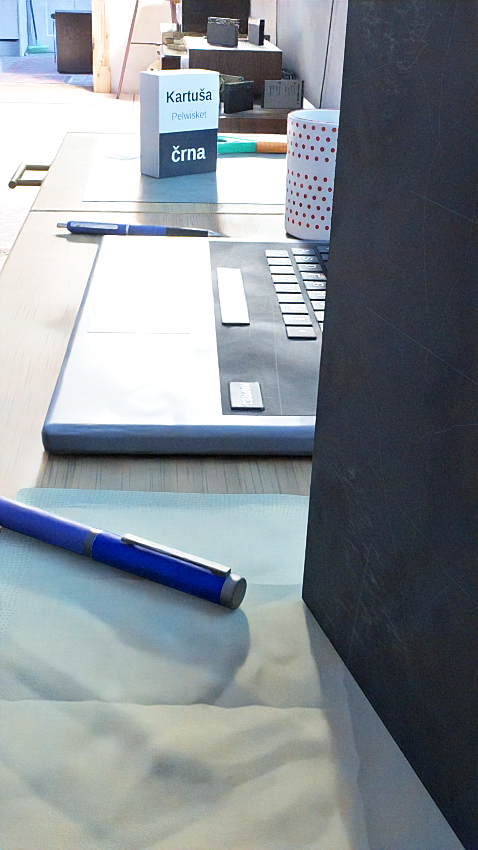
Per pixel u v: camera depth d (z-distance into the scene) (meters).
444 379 0.224
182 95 0.942
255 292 0.590
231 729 0.275
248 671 0.298
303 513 0.386
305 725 0.277
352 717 0.282
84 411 0.428
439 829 0.246
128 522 0.375
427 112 0.218
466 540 0.223
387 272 0.245
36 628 0.314
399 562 0.257
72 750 0.266
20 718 0.276
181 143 0.962
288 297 0.578
